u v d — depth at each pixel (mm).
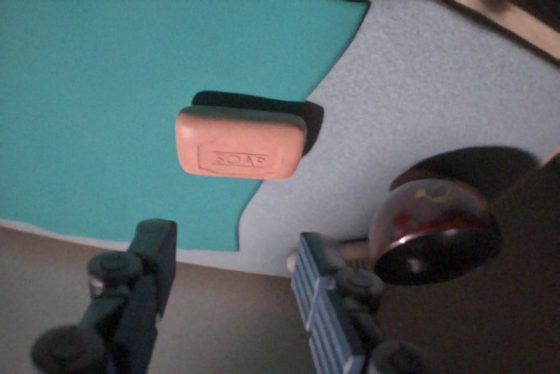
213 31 210
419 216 263
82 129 274
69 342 62
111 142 288
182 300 481
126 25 204
